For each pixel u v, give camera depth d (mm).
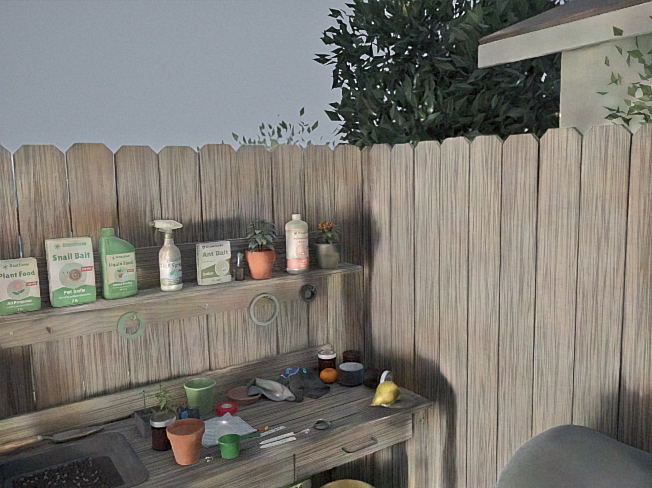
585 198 1658
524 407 1909
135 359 1992
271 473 1671
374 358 2588
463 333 2112
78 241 1689
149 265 1924
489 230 1967
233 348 2202
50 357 1834
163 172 1985
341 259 2358
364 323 2565
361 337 2561
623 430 1624
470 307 2074
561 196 1723
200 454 1656
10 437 1733
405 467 2472
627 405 1608
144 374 2015
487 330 2016
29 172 1750
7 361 1767
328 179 2378
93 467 1672
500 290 1949
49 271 1663
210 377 2091
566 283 1736
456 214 2087
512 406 1951
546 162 1756
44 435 1787
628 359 1593
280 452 1657
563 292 1747
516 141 1839
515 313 1905
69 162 1810
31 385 1812
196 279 2024
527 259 1845
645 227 1521
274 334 2302
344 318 2396
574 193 1686
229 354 2195
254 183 2187
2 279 1583
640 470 1176
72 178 1820
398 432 1945
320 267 2223
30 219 1764
